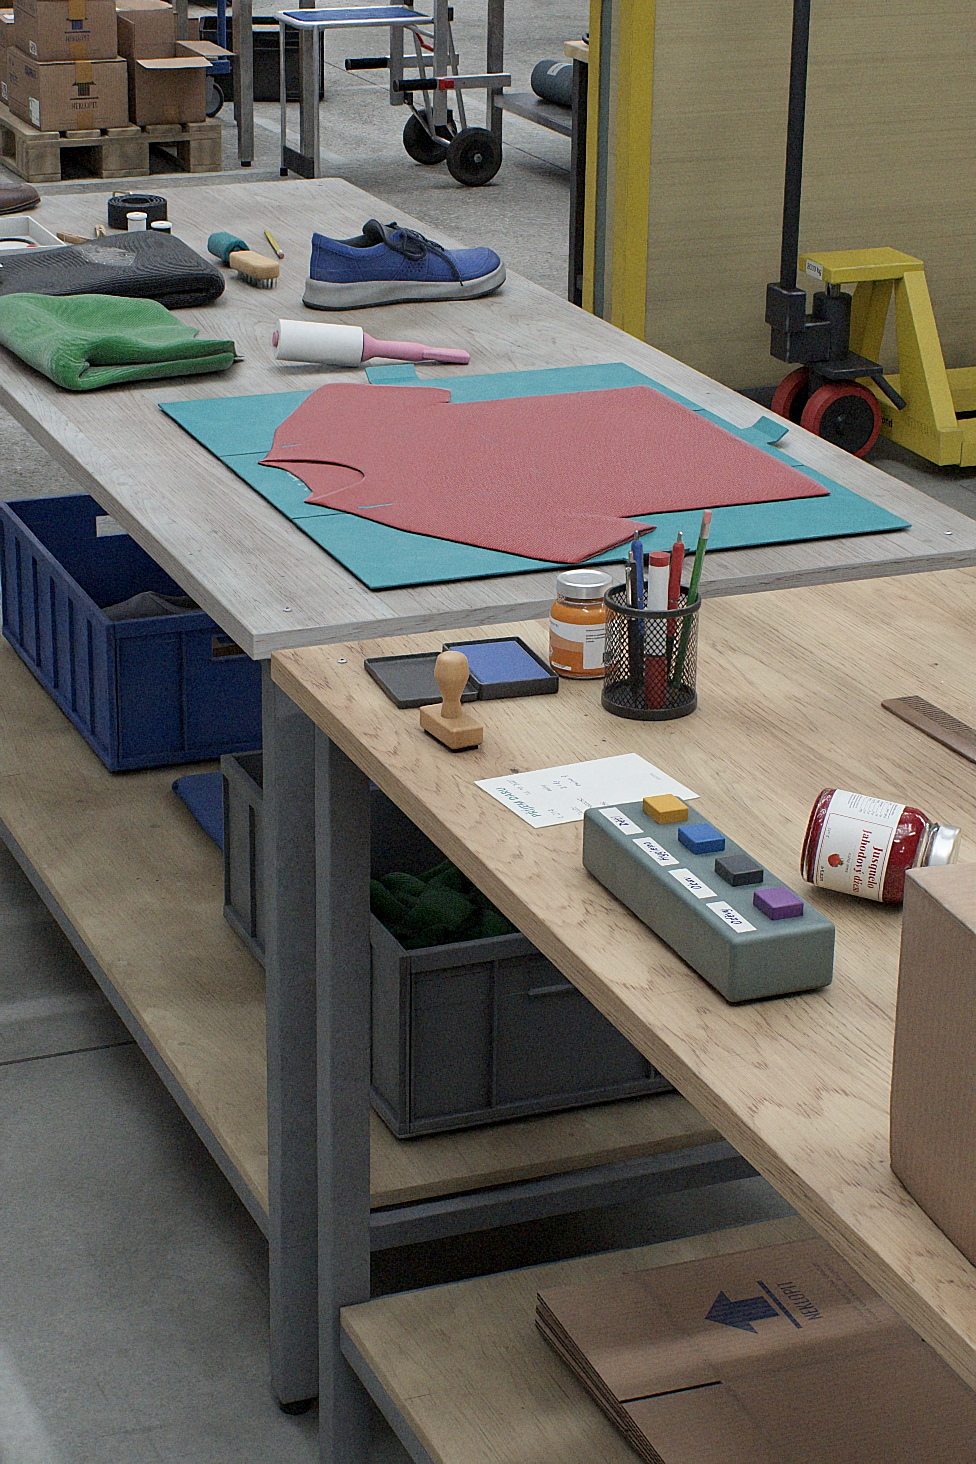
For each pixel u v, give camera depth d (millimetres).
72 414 3479
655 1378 2760
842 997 2104
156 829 4007
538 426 3415
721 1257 2957
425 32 9130
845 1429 2690
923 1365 2786
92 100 9138
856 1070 2003
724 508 3148
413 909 3610
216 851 3942
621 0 6334
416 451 3314
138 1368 3219
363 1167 2886
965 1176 1771
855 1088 1979
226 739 4225
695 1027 2058
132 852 3936
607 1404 2750
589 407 3493
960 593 2923
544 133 10020
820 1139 1915
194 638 4155
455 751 2519
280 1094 3002
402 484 3197
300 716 2870
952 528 3117
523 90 10805
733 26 6400
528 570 2955
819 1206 1854
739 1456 2649
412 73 11119
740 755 2523
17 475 6282
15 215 4497
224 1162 3250
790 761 2512
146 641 4130
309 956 2961
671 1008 2084
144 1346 3259
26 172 9135
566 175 9356
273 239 4330
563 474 3239
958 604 2893
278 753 2875
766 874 2167
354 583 2927
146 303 3851
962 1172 1774
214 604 2892
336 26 8902
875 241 6701
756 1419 2702
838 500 3180
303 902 2939
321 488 3188
